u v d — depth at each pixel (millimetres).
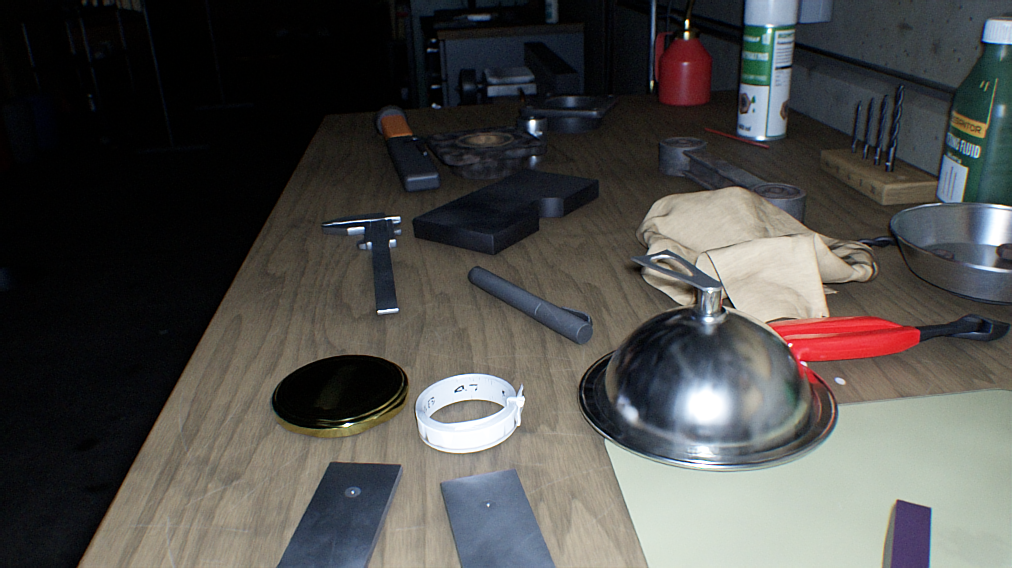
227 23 14257
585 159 980
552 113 1089
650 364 430
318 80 7514
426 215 744
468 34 2650
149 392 2299
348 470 414
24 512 1813
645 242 659
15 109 4910
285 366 532
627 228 747
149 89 7589
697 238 664
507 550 354
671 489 393
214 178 4446
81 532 1743
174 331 2666
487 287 617
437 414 470
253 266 703
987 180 645
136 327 2708
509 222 715
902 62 915
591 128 1117
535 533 364
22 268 3282
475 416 466
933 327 507
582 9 2834
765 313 555
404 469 423
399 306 612
